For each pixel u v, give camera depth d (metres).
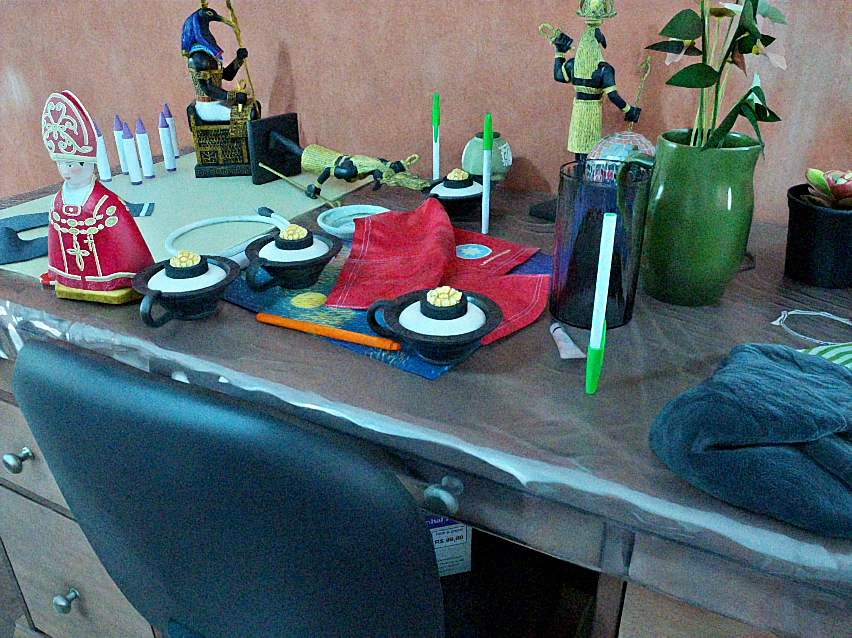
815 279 0.719
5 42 1.491
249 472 0.415
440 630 0.510
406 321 0.578
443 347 0.556
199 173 1.113
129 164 1.070
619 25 0.911
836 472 0.419
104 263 0.686
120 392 0.447
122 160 1.127
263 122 1.045
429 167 1.130
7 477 0.995
